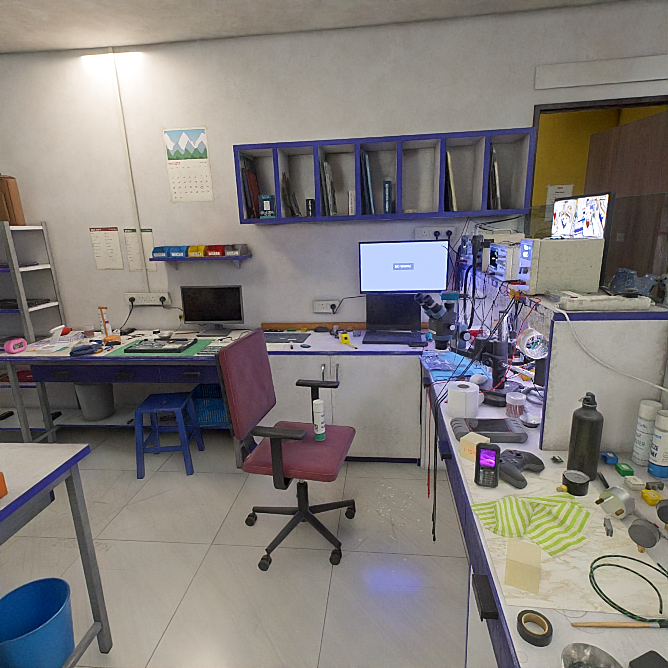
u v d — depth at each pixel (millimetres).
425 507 2312
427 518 2227
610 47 2470
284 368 2606
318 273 2977
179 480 2637
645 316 1247
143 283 3135
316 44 2623
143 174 2934
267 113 2751
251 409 1942
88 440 3186
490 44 2527
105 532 2212
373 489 2480
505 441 1430
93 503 2451
